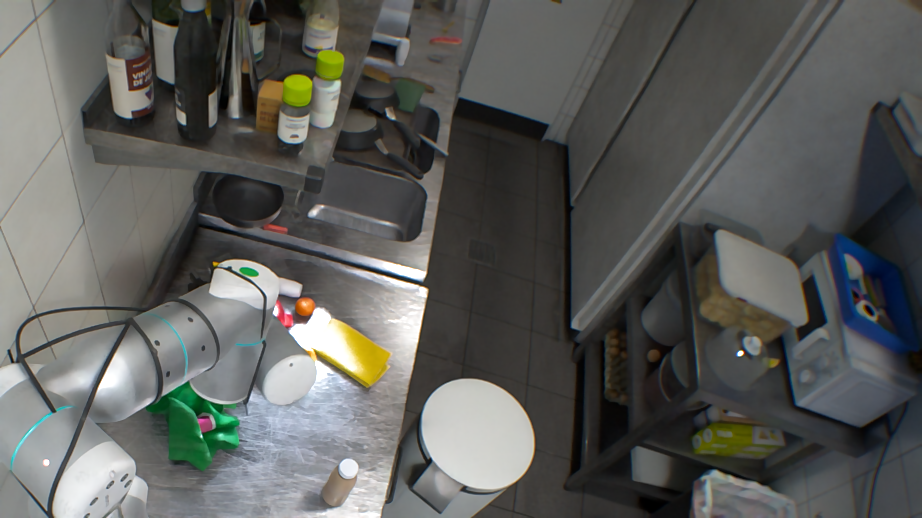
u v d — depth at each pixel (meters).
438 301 2.738
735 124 1.521
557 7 2.576
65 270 1.068
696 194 1.771
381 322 1.646
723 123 1.540
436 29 2.268
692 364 1.595
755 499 1.784
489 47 2.905
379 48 2.179
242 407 1.527
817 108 1.325
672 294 1.891
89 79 0.918
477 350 2.623
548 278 2.820
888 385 1.282
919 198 1.053
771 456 1.927
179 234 1.645
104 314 1.322
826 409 1.461
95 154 1.021
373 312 1.661
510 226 2.966
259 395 1.542
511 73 2.987
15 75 0.727
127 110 0.914
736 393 1.529
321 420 1.514
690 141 1.739
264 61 1.041
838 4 1.084
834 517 1.536
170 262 1.619
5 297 0.895
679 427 1.899
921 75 1.084
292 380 0.974
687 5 1.881
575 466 2.380
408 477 1.841
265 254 1.745
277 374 0.954
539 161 3.211
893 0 0.986
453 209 3.004
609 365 2.301
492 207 3.023
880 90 1.183
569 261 2.875
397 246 1.711
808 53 1.219
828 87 1.261
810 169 1.485
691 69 1.780
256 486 1.436
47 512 0.604
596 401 2.325
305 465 1.461
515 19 2.717
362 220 2.014
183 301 0.790
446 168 3.144
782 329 1.537
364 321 1.647
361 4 1.151
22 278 0.928
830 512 1.559
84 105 0.926
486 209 3.014
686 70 1.818
